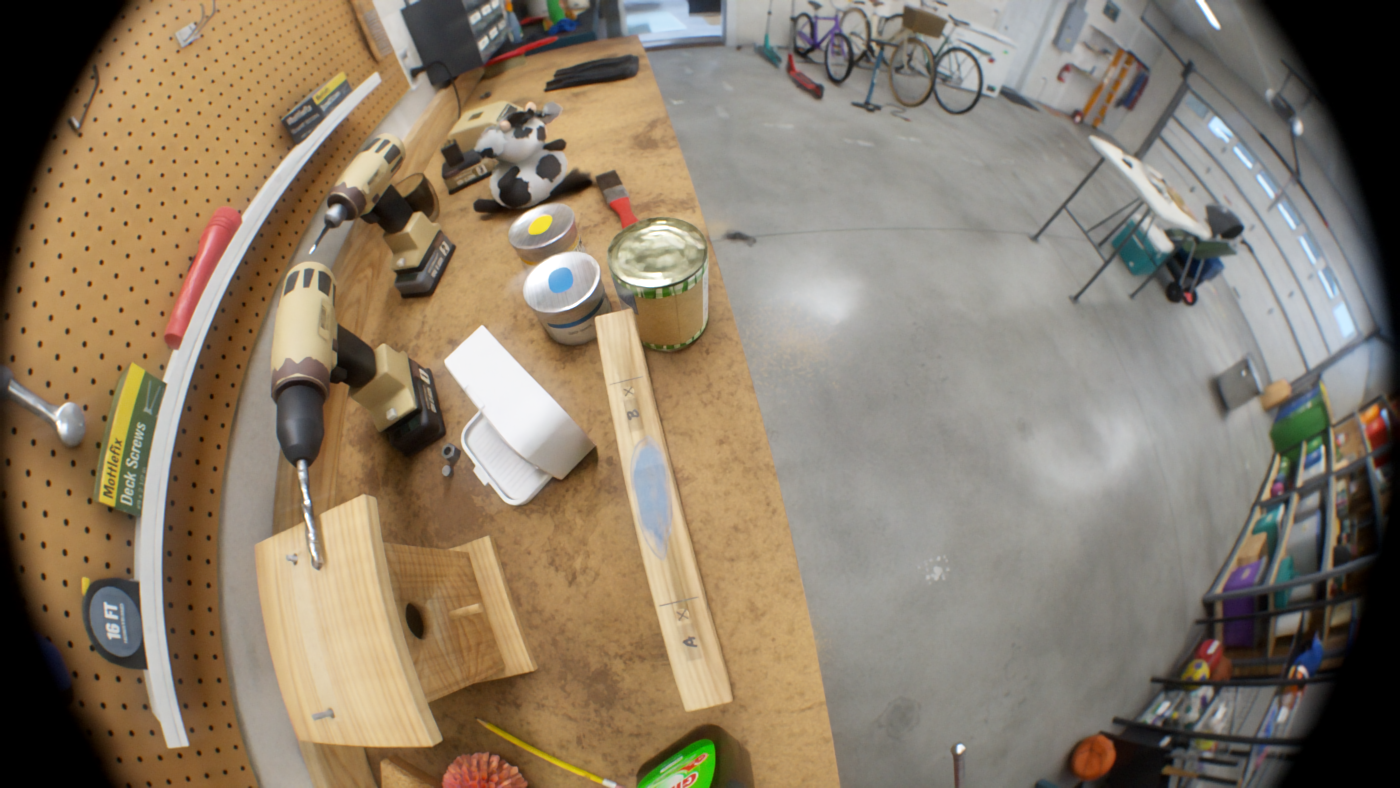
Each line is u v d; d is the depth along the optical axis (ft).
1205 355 4.828
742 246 5.545
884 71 9.191
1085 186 7.272
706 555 1.189
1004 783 2.386
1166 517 3.497
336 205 0.987
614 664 1.052
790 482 4.199
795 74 8.059
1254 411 3.984
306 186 1.096
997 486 4.047
